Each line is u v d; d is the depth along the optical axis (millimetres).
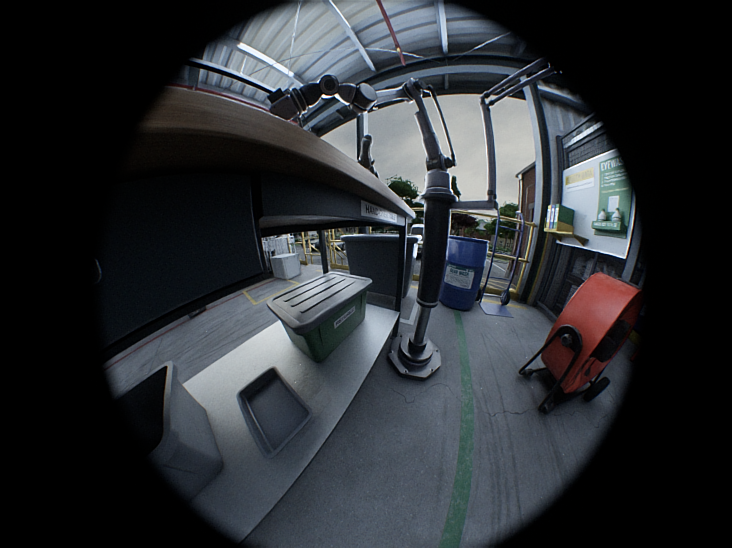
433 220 444
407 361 688
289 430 245
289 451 191
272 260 2278
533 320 842
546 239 779
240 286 107
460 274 1111
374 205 316
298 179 125
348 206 226
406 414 465
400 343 775
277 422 257
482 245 933
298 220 543
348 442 358
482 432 293
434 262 498
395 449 327
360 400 545
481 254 965
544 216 750
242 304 1377
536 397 287
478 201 311
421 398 529
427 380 619
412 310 1293
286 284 2026
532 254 975
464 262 1054
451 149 326
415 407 490
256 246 104
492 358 641
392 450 324
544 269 886
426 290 556
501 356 629
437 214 427
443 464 234
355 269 1391
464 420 373
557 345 242
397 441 357
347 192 214
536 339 629
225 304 1344
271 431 225
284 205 121
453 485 150
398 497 156
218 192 58
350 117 1858
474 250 969
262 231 564
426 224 477
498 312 1088
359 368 496
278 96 99
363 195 248
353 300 593
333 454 306
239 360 439
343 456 303
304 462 174
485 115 155
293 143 72
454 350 783
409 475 225
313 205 157
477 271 1029
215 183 53
